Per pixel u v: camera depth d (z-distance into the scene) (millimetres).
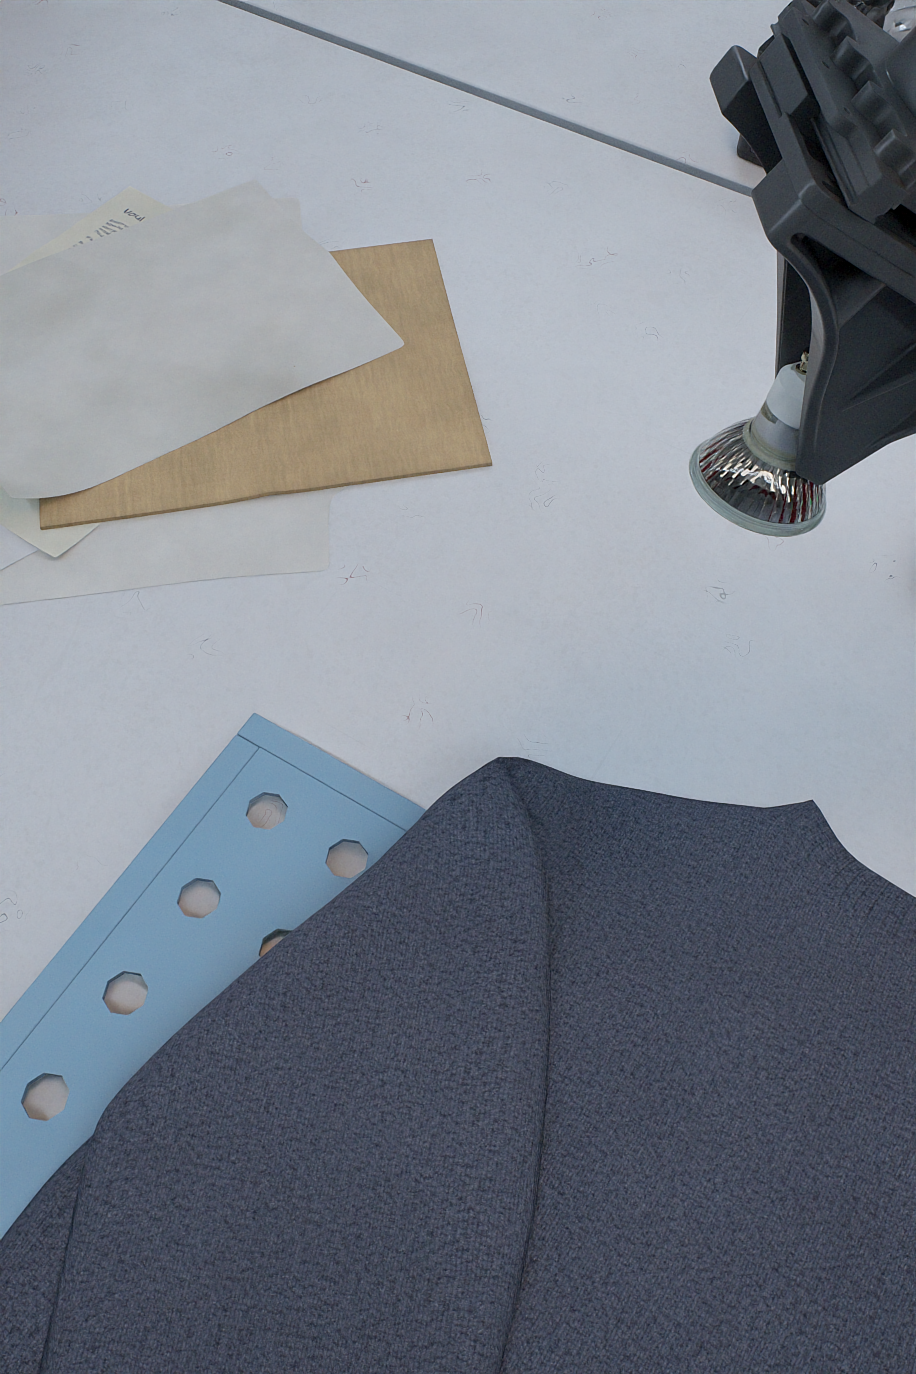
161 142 926
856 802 633
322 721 659
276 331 810
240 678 673
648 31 1005
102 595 703
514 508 737
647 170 909
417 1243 494
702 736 654
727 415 777
